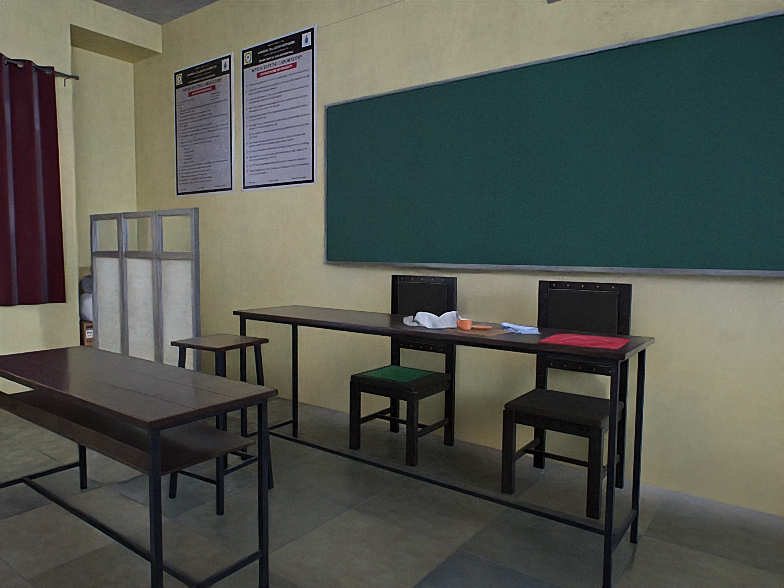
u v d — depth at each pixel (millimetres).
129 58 5703
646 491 2924
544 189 3250
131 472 3109
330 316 3008
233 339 2819
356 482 3003
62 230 4765
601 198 3060
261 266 4810
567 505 2751
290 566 2194
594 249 3097
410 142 3795
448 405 3569
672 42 2811
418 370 3617
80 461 2873
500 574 2153
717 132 2715
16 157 4517
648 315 2964
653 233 2911
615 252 3030
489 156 3448
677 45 2799
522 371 3412
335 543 2371
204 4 5045
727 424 2771
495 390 3529
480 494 2528
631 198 2967
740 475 2749
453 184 3612
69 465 2825
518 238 3363
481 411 3597
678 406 2900
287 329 4655
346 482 3002
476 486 2966
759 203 2628
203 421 4055
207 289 5293
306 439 3686
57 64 4777
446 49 3610
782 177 2570
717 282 2764
